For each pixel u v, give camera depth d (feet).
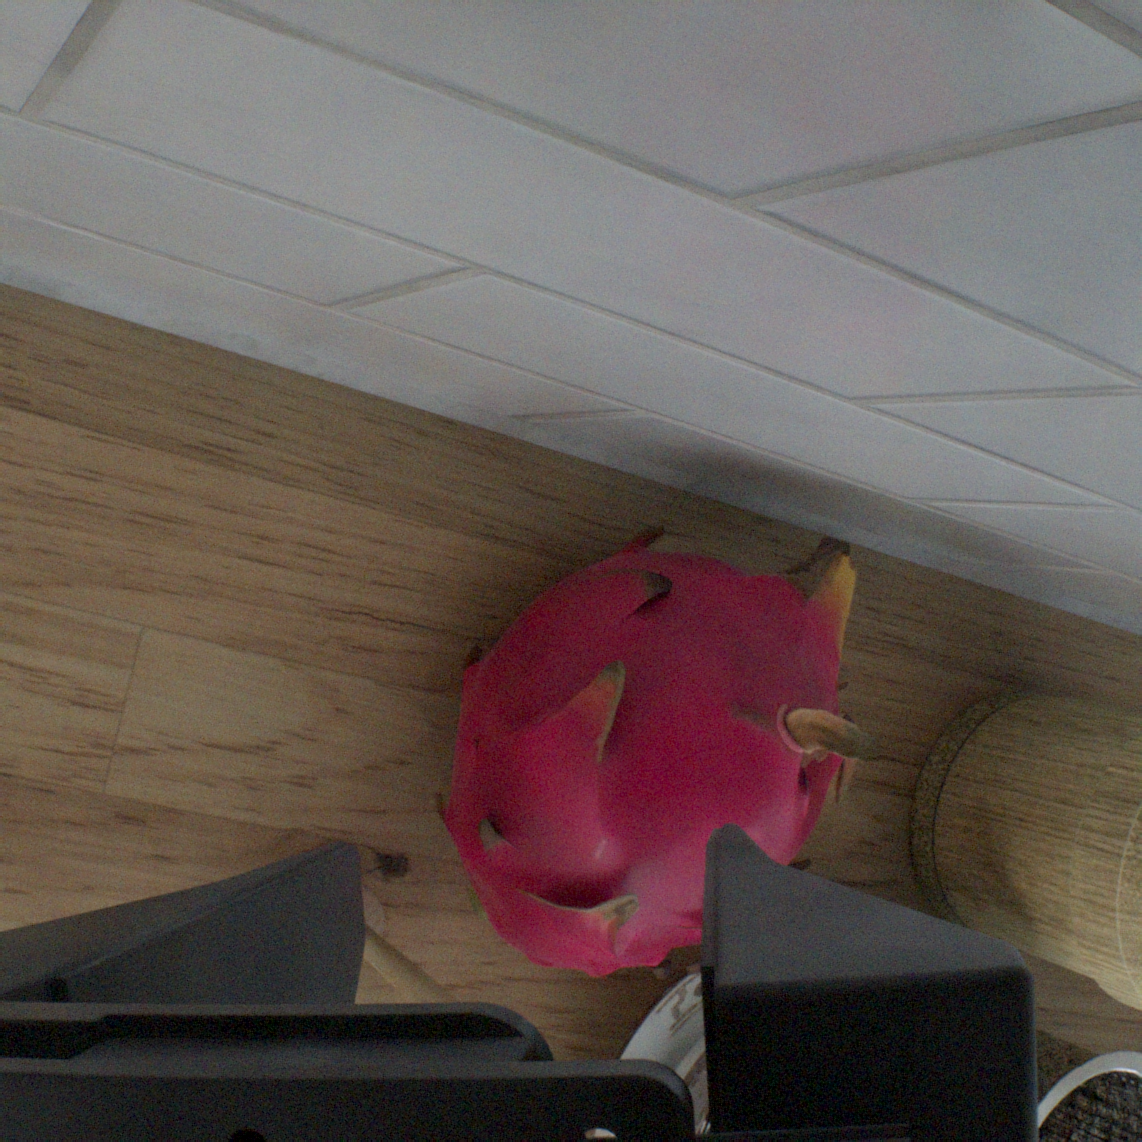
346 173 0.714
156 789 1.274
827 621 1.259
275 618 1.311
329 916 0.566
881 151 0.522
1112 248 0.554
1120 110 0.435
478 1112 0.281
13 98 0.705
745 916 0.408
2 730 1.217
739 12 0.440
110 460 1.245
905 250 0.625
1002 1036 0.325
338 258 0.900
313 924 0.550
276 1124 0.287
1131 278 0.581
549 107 0.562
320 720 1.332
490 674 1.253
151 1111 0.291
